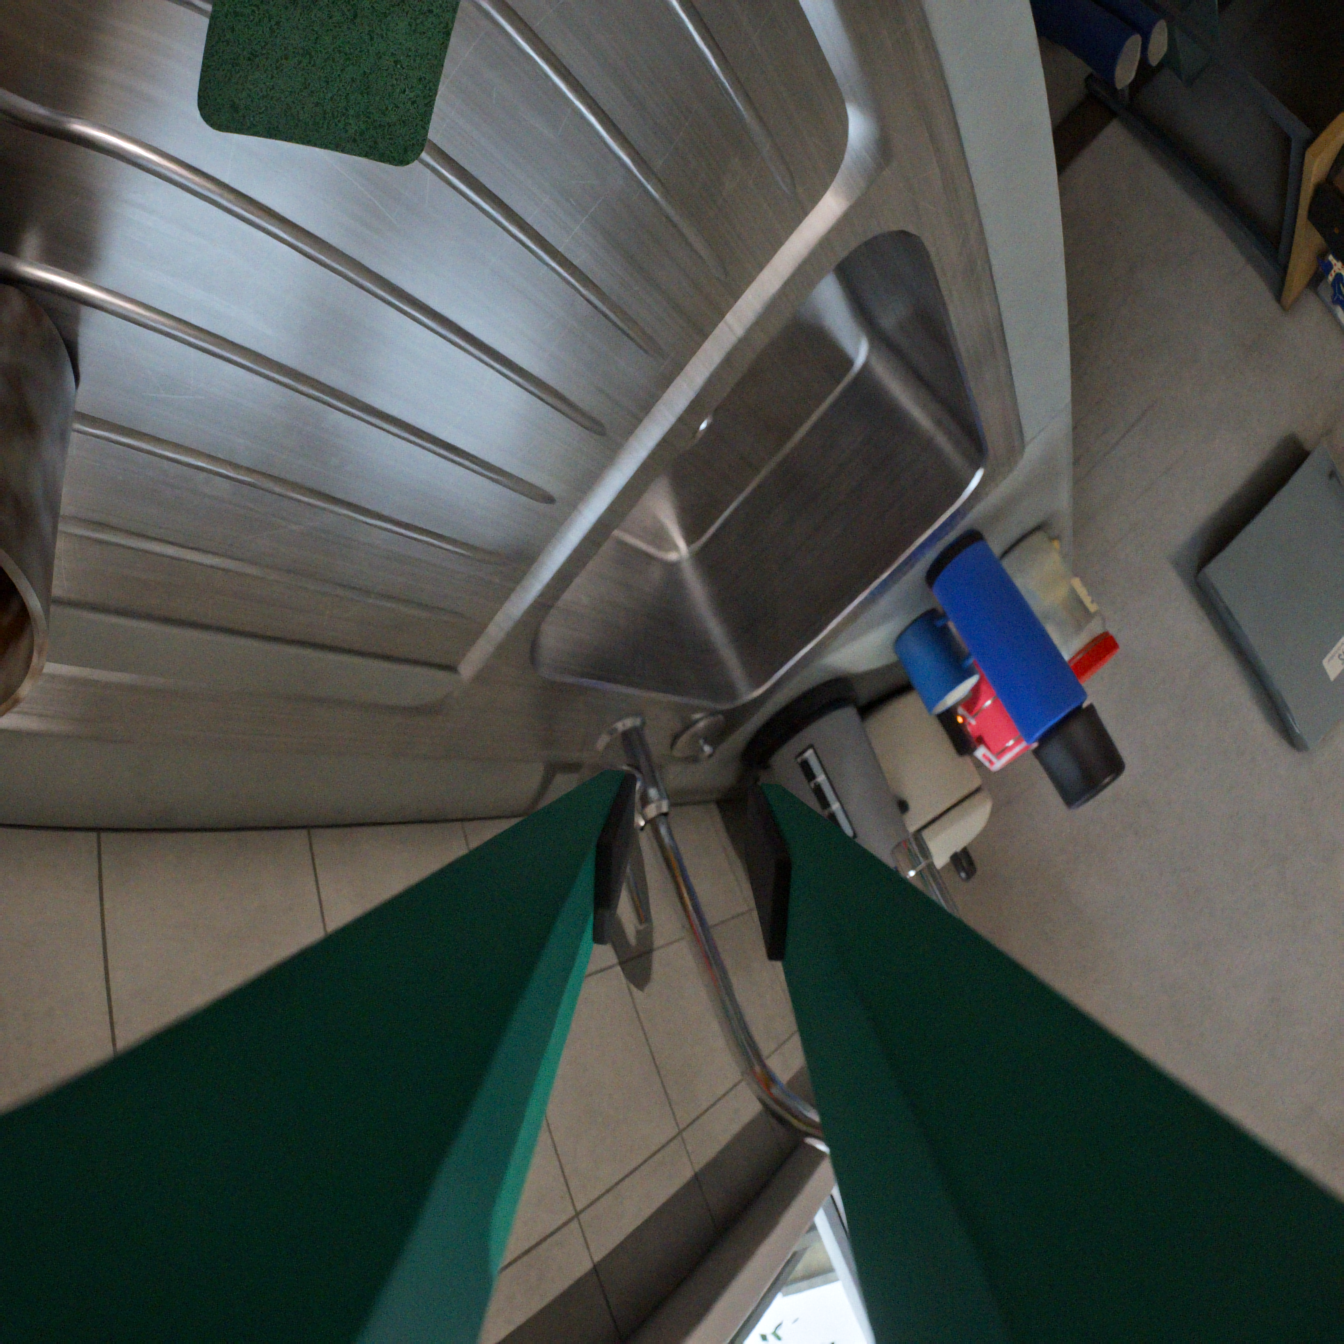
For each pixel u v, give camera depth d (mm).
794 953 63
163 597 254
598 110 200
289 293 197
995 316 382
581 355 277
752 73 214
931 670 753
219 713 315
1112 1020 1159
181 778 339
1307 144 617
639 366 297
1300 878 953
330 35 126
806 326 564
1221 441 1123
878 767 770
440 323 231
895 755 910
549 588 380
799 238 280
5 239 122
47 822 299
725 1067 656
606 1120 509
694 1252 494
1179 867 1117
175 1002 319
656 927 698
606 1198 467
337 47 129
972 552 632
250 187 166
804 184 261
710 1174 557
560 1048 52
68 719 259
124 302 165
